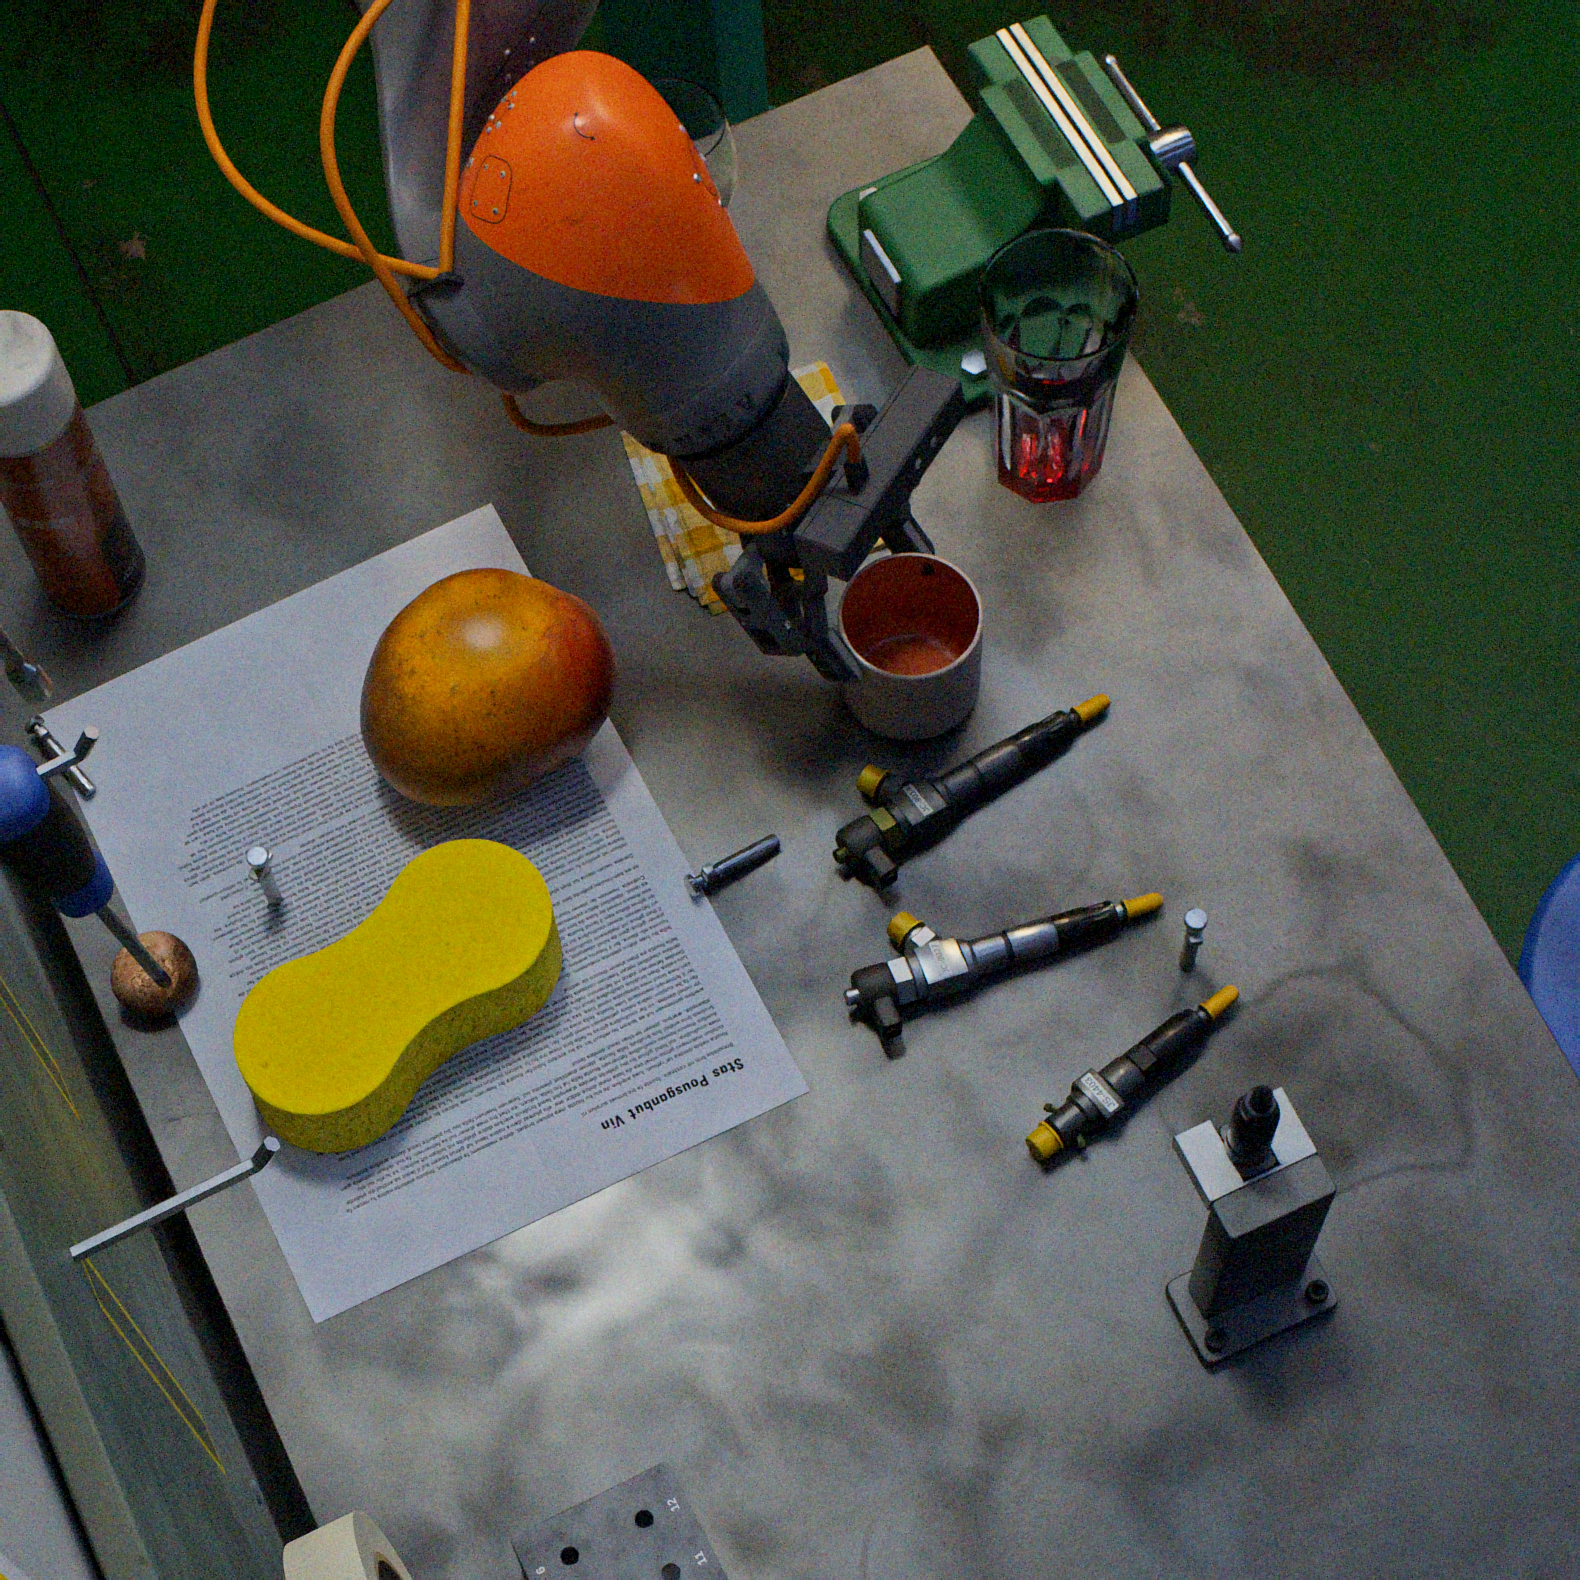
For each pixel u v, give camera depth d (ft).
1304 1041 5.462
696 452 5.311
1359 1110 5.407
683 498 5.988
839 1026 5.619
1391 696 8.574
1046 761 5.708
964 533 5.880
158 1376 3.828
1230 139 9.219
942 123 6.177
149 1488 3.176
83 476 5.736
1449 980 5.449
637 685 5.896
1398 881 5.522
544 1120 5.658
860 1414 5.397
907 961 5.550
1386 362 8.897
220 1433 4.412
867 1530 5.333
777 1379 5.441
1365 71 9.219
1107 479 5.865
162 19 10.032
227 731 6.011
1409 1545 5.163
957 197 5.828
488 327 5.053
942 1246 5.463
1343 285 8.999
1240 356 8.982
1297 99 9.226
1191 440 8.923
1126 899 5.600
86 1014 6.665
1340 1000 5.473
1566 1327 5.226
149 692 6.067
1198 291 9.072
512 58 5.188
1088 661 5.756
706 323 5.042
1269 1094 4.737
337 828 5.907
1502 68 9.145
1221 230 5.808
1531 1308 5.247
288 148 9.777
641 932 5.737
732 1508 5.385
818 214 6.156
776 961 5.678
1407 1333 5.273
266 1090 5.555
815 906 5.698
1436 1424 5.217
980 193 5.792
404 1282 5.612
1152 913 5.583
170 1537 3.167
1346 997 5.473
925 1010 5.601
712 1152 5.588
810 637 5.491
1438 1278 5.292
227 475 6.194
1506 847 8.381
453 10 5.087
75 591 6.043
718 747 5.828
